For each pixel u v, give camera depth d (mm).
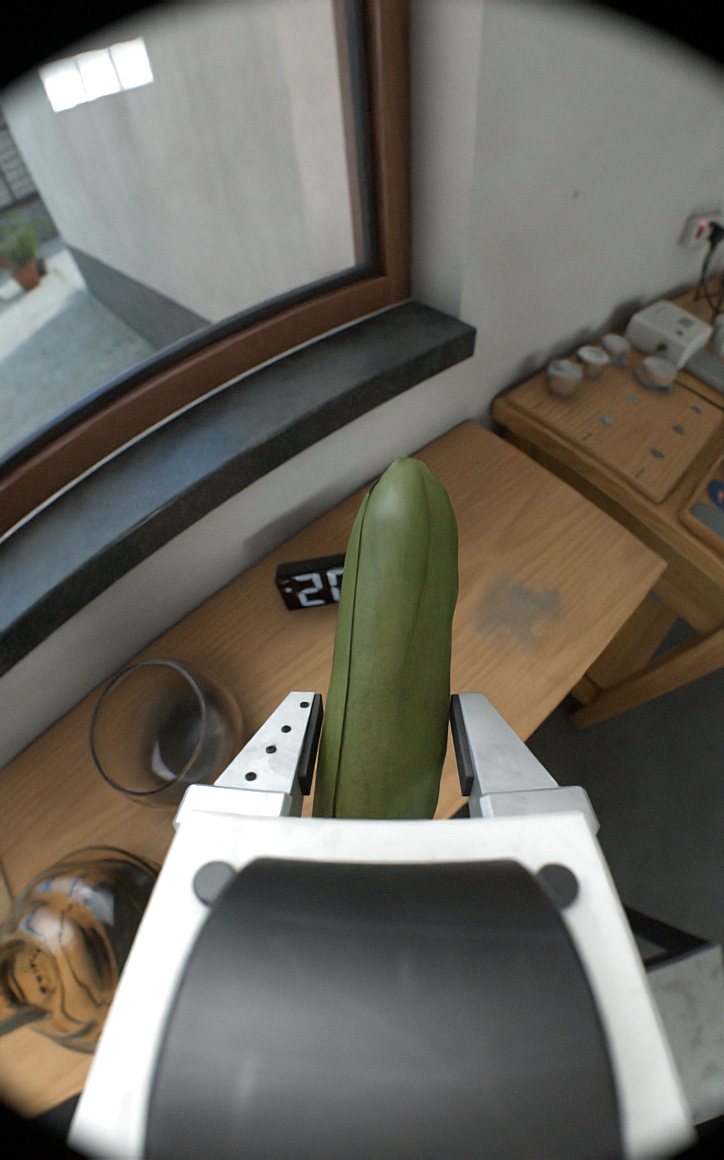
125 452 336
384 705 96
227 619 445
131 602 378
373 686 97
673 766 1023
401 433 503
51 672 351
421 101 244
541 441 568
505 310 455
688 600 559
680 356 601
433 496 110
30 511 307
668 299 806
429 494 110
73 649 356
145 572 367
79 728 390
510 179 301
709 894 838
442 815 343
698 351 641
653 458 504
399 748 94
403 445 525
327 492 486
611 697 873
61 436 298
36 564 282
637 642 1039
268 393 359
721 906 815
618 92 265
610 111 283
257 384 368
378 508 109
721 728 1056
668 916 829
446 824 52
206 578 438
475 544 475
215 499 335
